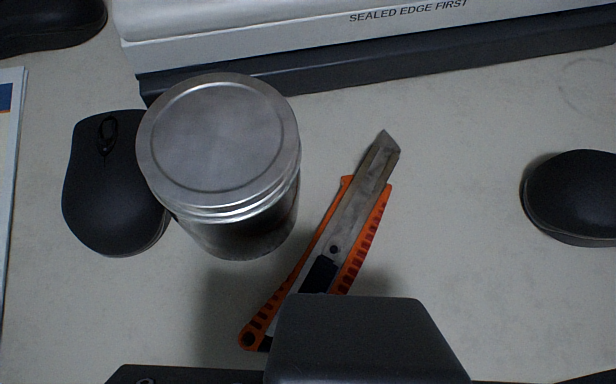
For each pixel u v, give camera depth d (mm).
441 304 250
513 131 304
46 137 295
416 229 270
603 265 262
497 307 250
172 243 264
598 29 313
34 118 302
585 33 314
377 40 296
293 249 263
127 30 241
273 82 290
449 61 310
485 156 295
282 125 192
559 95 319
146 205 244
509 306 250
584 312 250
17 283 251
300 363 65
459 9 281
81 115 304
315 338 73
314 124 304
